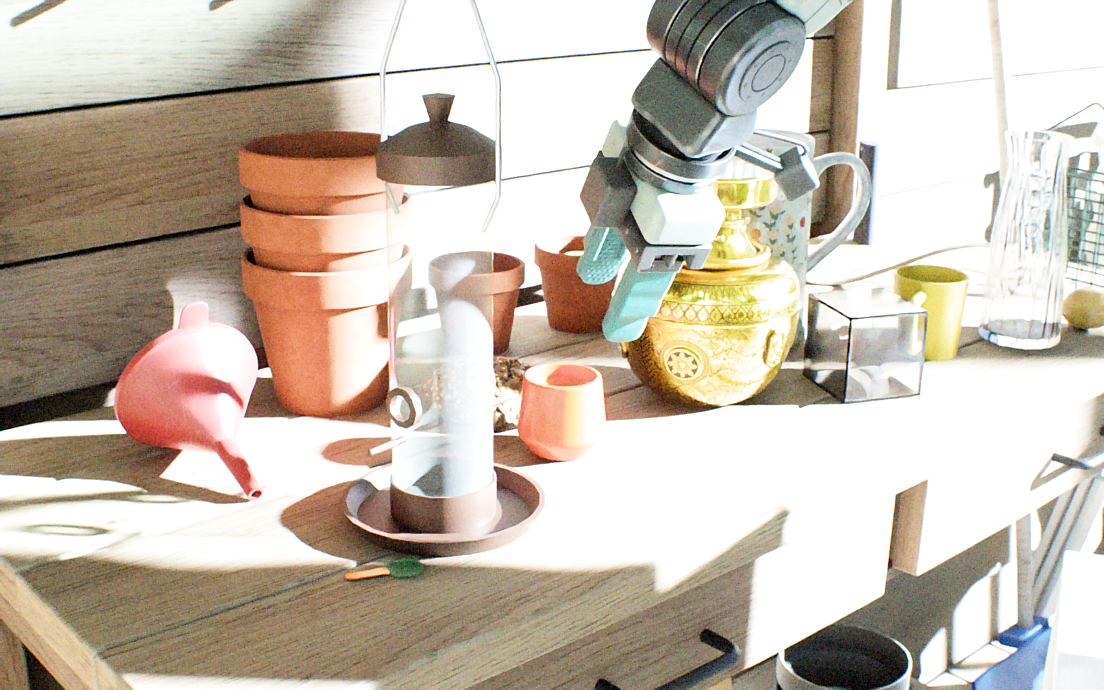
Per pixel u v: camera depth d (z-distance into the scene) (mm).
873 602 2192
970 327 1369
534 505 943
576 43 1450
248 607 819
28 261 1125
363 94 1292
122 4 1113
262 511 949
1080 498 2201
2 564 869
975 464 1156
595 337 1334
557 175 1478
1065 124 2251
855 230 1700
